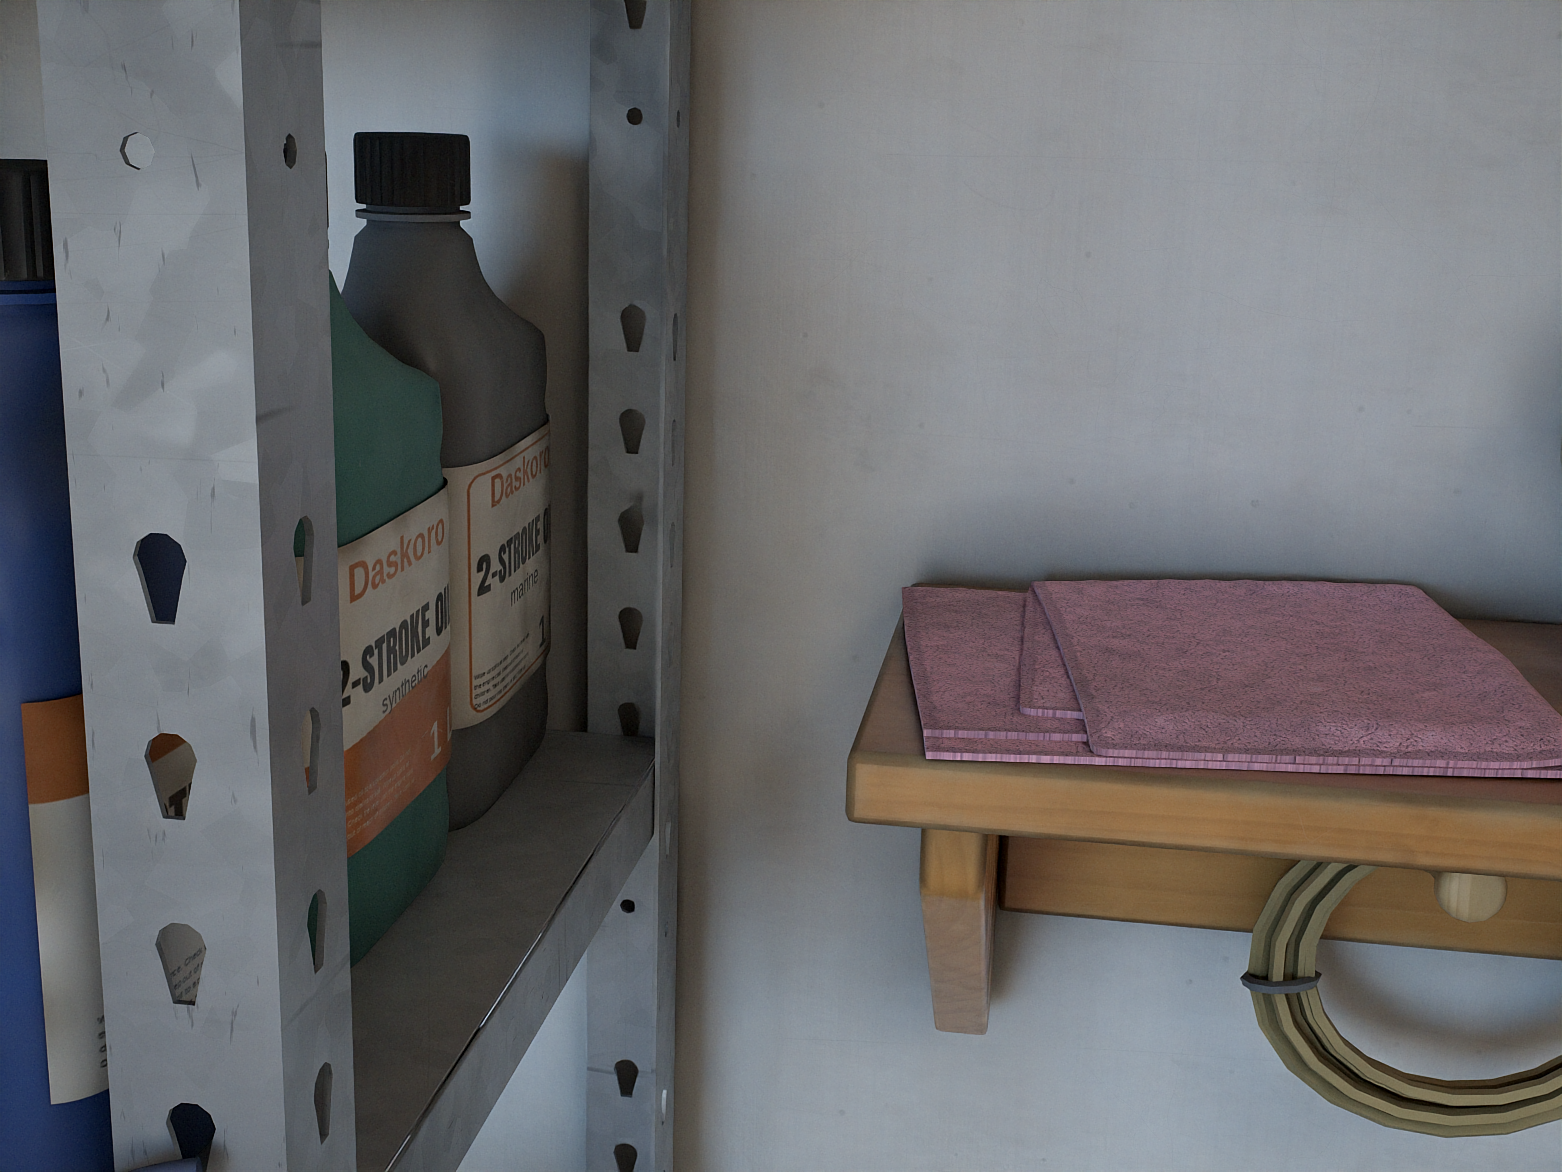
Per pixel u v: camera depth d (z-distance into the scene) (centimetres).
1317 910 68.6
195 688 35.8
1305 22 67.4
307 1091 38.9
